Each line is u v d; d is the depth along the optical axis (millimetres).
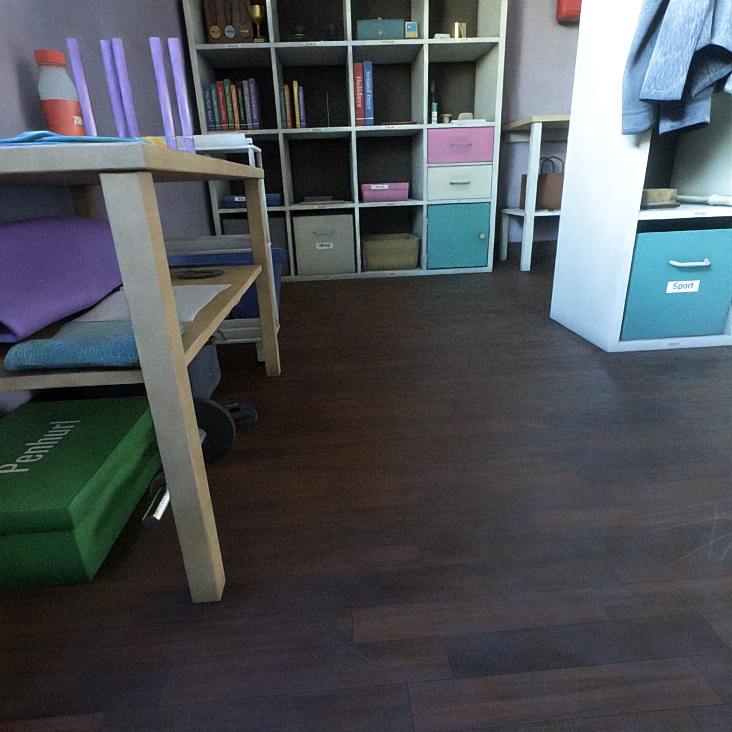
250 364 1397
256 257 1189
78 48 546
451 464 869
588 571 623
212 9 2314
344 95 2619
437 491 795
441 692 484
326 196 2686
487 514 736
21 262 658
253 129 2345
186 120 582
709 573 613
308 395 1177
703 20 919
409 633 548
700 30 926
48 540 609
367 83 2297
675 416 1007
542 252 3008
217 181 2444
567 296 1600
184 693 492
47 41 1105
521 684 488
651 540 672
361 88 2300
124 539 714
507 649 525
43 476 655
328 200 2741
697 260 1314
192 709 477
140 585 629
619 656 512
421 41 2224
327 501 781
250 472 869
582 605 575
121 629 567
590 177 1416
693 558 638
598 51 1336
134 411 838
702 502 744
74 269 735
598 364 1297
